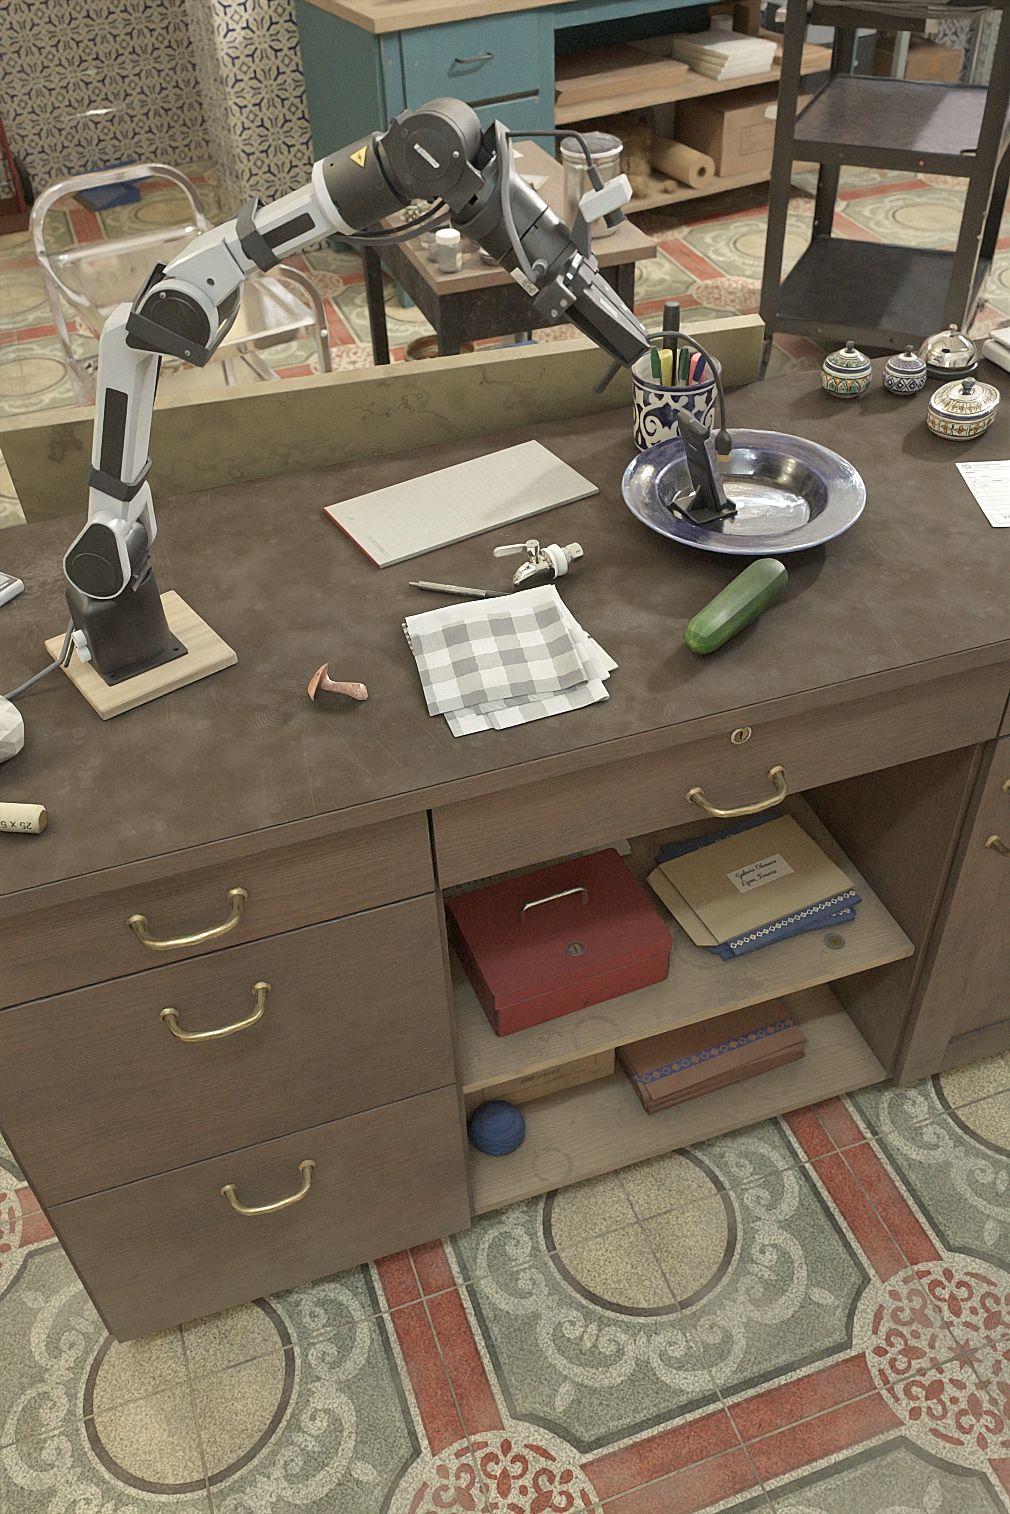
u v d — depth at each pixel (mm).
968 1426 1667
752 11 4884
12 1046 1284
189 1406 1720
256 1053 1413
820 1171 1943
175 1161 1489
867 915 1818
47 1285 1852
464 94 4023
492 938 1697
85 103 5276
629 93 4412
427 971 1419
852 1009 2015
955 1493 1608
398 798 1204
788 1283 1816
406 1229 1751
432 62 3918
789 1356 1741
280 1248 1679
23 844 1169
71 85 5214
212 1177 1532
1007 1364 1723
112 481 1196
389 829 1263
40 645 1394
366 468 1654
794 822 1927
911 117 3553
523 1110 1926
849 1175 1936
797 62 3292
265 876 1249
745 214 4909
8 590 1449
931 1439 1657
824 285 3899
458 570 1473
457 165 961
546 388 1724
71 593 1293
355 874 1288
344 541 1527
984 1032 1933
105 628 1292
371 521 1546
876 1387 1707
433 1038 1500
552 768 1244
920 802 1668
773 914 1796
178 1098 1419
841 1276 1821
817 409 1729
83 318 2708
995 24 5141
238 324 2656
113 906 1210
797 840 1899
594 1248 1866
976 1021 1918
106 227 5053
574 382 1727
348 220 1007
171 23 5259
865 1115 2011
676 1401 1703
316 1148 1563
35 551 1535
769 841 1900
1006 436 1657
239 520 1570
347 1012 1419
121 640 1311
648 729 1256
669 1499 1616
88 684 1318
